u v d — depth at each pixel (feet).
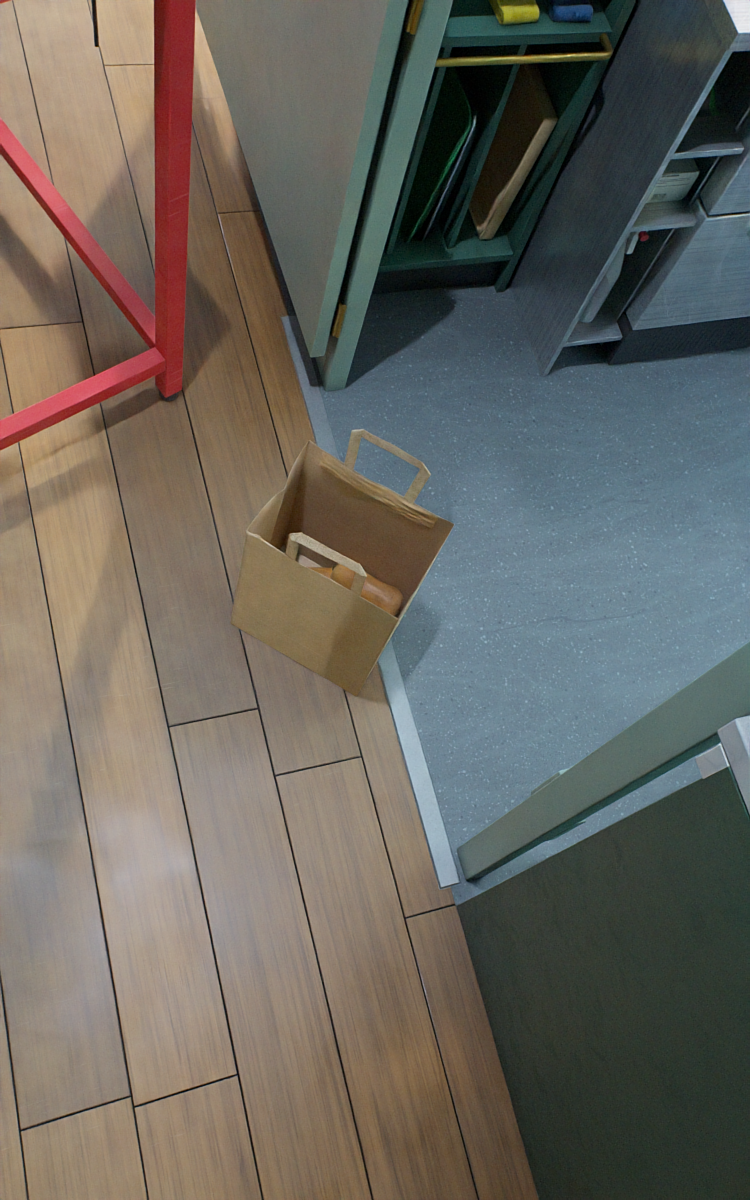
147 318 6.215
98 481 6.252
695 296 6.768
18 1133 4.949
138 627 5.966
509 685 6.289
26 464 6.202
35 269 6.715
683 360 7.500
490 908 5.209
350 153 5.041
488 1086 5.427
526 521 6.742
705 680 3.224
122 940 5.339
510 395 7.087
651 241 6.568
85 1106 5.039
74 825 5.499
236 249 7.084
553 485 6.886
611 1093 4.218
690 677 6.554
